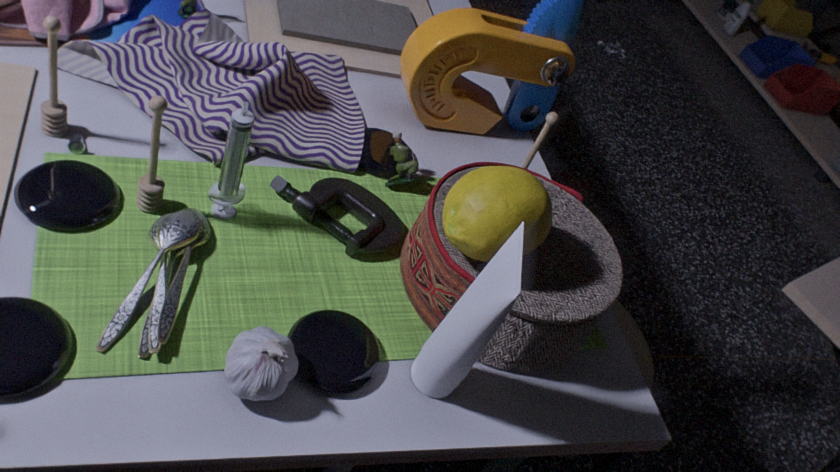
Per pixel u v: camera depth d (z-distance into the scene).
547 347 0.568
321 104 0.734
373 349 0.538
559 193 0.655
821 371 2.005
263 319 0.536
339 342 0.532
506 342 0.561
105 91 0.652
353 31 0.848
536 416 0.563
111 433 0.442
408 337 0.572
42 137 0.588
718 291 2.100
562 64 0.751
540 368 0.589
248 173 0.639
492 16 0.735
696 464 1.614
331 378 0.508
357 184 0.660
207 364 0.495
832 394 1.951
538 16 0.729
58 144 0.589
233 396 0.487
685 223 2.295
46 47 0.665
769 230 2.446
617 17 3.319
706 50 3.417
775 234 2.441
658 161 2.514
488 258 0.528
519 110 0.823
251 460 0.465
